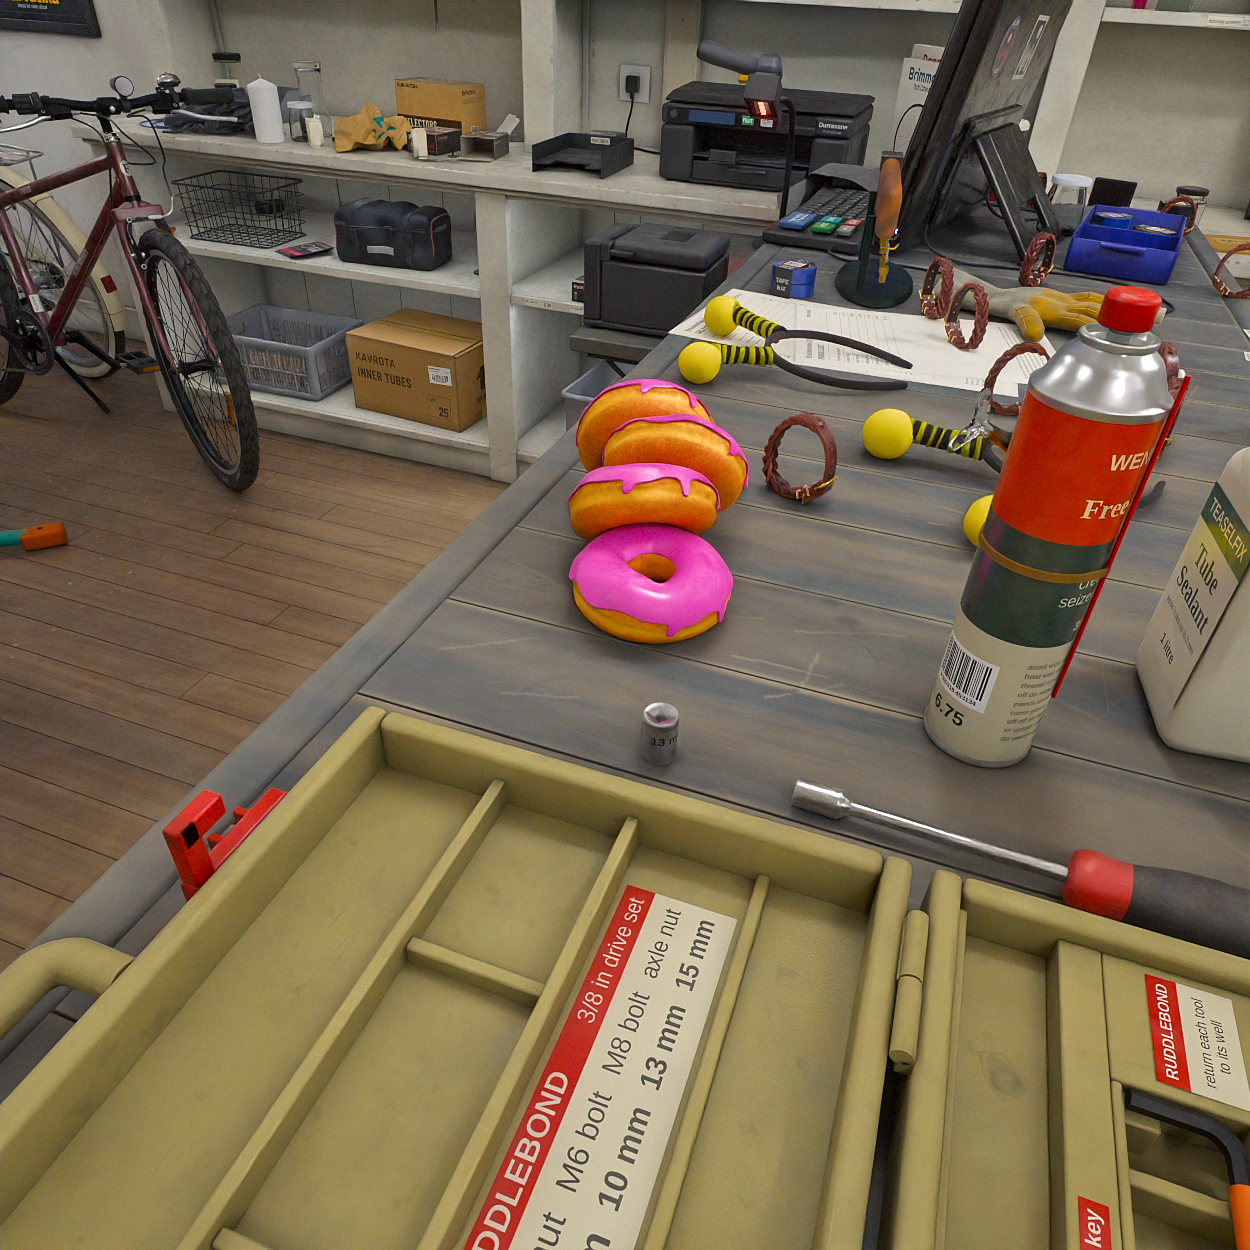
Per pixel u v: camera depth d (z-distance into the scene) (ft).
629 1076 1.069
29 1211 0.935
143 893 1.278
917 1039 1.021
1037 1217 0.939
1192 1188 0.993
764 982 1.176
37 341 8.388
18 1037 1.107
